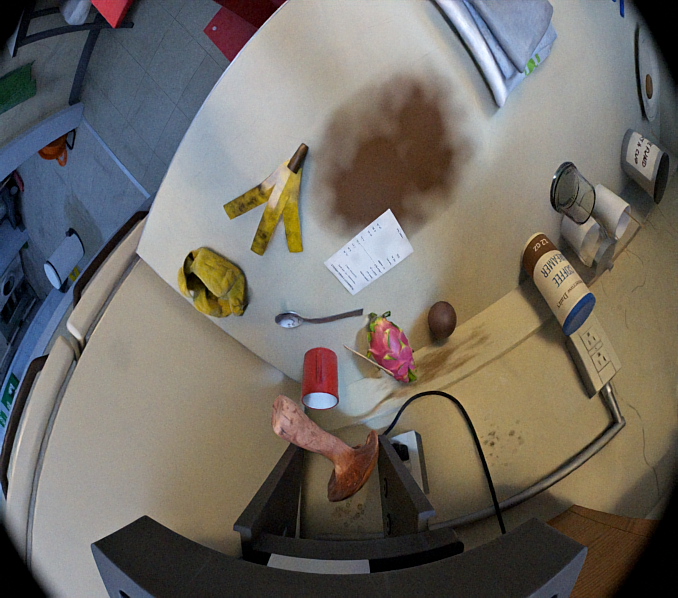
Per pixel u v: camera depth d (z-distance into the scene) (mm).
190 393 366
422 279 385
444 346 466
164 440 281
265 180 266
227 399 430
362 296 407
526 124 213
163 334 365
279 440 490
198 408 366
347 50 193
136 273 352
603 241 195
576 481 148
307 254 355
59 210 1029
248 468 389
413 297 411
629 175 163
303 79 212
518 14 114
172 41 649
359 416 520
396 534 55
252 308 424
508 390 333
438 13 154
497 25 132
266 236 311
